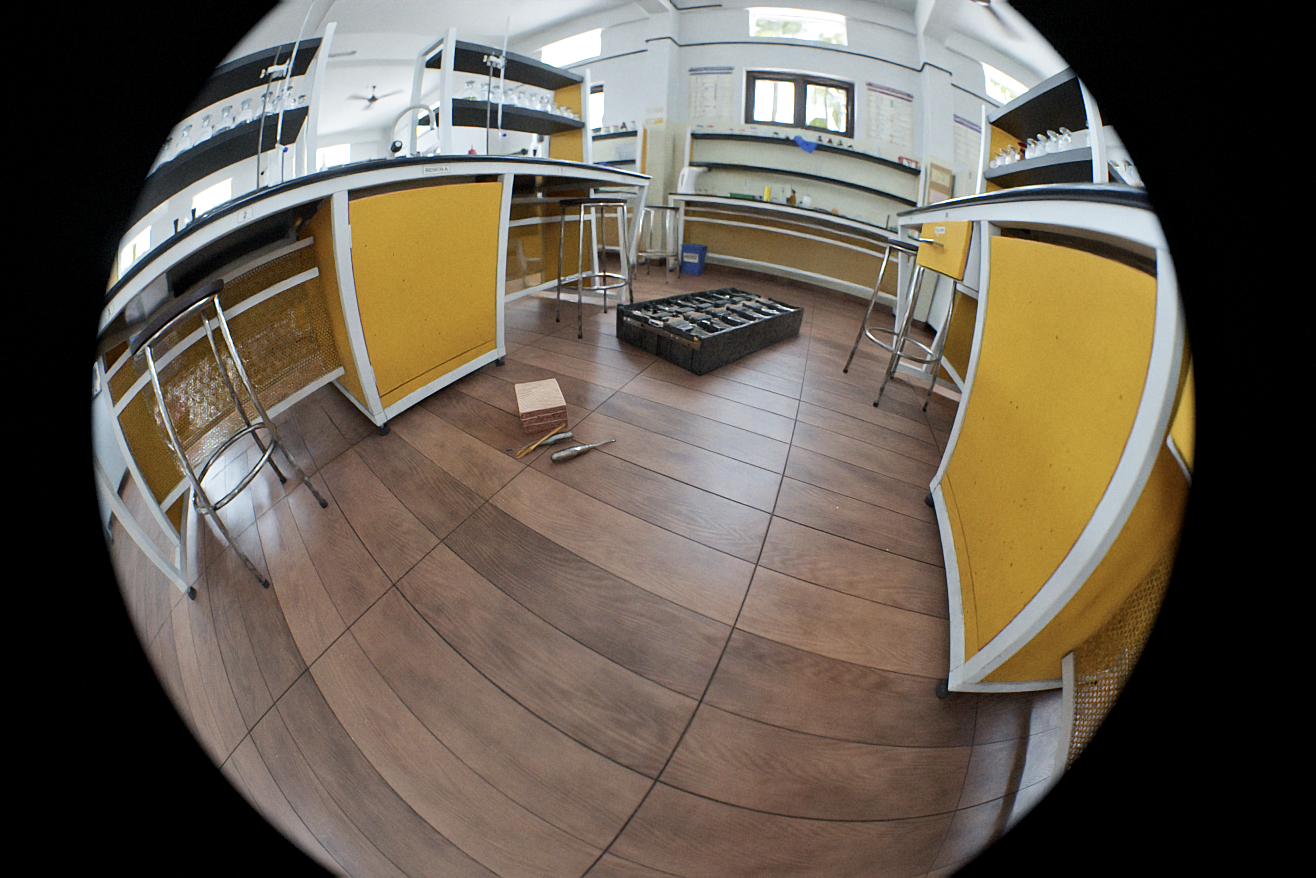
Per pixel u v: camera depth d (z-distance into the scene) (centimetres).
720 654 46.9
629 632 50.4
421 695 34.6
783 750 31.2
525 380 122.4
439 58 68.6
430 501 71.0
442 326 96.9
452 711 33.9
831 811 19.4
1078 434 16.6
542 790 25.9
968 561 42.5
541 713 36.9
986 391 46.4
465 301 100.8
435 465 81.7
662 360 140.0
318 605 41.1
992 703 22.8
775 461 89.0
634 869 14.9
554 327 171.9
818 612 52.0
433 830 14.0
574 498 76.1
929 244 67.3
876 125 182.8
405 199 61.7
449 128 85.1
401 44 146.0
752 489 80.1
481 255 96.5
